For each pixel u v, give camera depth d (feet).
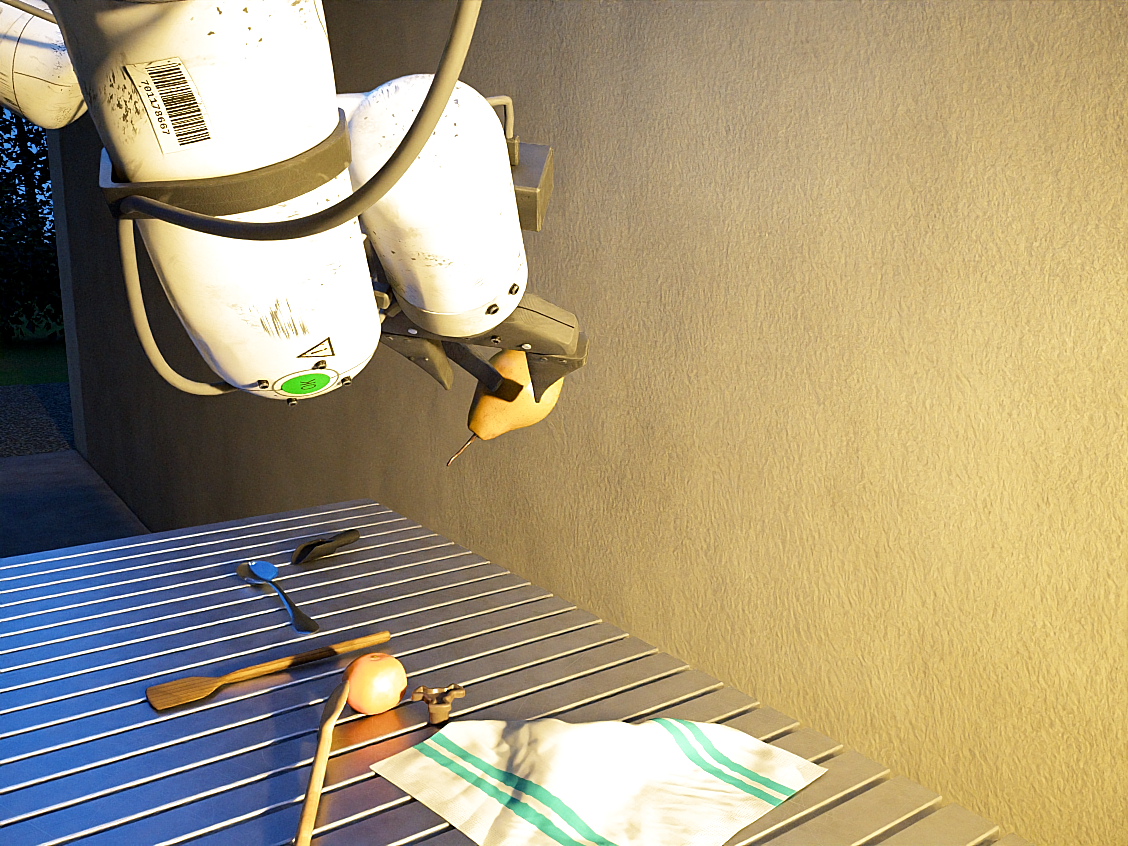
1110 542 2.669
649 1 3.957
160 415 11.951
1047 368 2.762
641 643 3.575
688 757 2.771
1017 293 2.811
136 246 12.052
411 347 2.098
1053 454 2.774
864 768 2.761
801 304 3.473
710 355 3.883
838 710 3.531
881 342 3.212
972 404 2.965
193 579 4.186
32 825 2.477
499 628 3.716
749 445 3.758
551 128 4.607
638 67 4.054
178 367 10.963
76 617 3.777
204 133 1.051
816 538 3.531
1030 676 2.903
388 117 1.414
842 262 3.307
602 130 4.294
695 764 2.751
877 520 3.301
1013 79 2.754
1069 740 2.825
